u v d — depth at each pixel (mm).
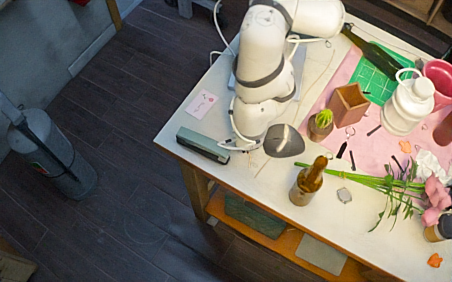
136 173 1854
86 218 1749
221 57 1075
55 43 1834
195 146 930
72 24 1876
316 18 603
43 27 1690
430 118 996
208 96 1015
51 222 1732
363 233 853
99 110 2014
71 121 1982
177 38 2242
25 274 1498
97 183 1827
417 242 840
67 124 1974
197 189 1270
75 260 1654
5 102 1170
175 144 951
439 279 797
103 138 1938
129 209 1774
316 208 881
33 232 1705
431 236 798
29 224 1722
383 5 2379
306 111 998
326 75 1053
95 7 1971
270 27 569
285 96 741
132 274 1636
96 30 2092
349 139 962
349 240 846
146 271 1644
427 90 807
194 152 942
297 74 1033
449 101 889
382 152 947
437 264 814
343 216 872
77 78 2111
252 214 1305
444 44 2286
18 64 1661
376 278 1329
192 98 1012
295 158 938
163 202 1790
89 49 2110
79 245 1687
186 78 2108
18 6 1466
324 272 1410
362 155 942
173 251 1687
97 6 1981
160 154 1904
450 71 943
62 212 1756
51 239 1694
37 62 1781
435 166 917
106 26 2157
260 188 902
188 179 1222
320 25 610
